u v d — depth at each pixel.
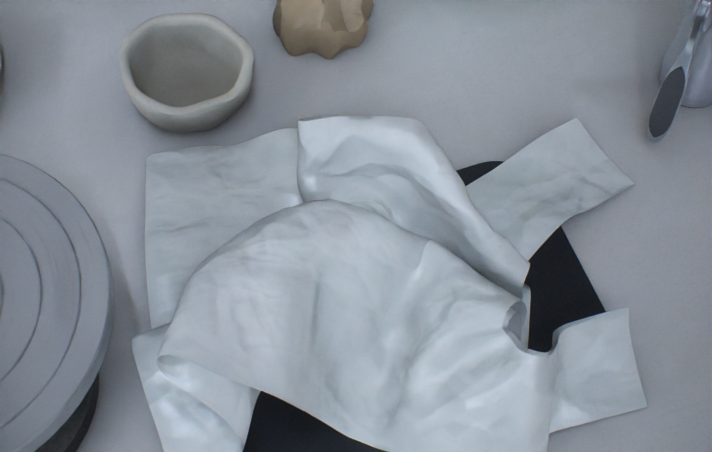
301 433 0.718
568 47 0.869
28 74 0.869
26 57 0.878
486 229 0.726
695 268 0.773
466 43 0.873
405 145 0.719
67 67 0.872
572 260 0.775
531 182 0.802
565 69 0.859
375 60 0.867
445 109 0.843
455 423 0.686
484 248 0.730
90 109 0.851
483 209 0.791
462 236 0.736
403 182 0.747
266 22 0.888
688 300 0.761
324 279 0.693
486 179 0.805
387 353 0.724
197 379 0.653
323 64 0.867
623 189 0.803
